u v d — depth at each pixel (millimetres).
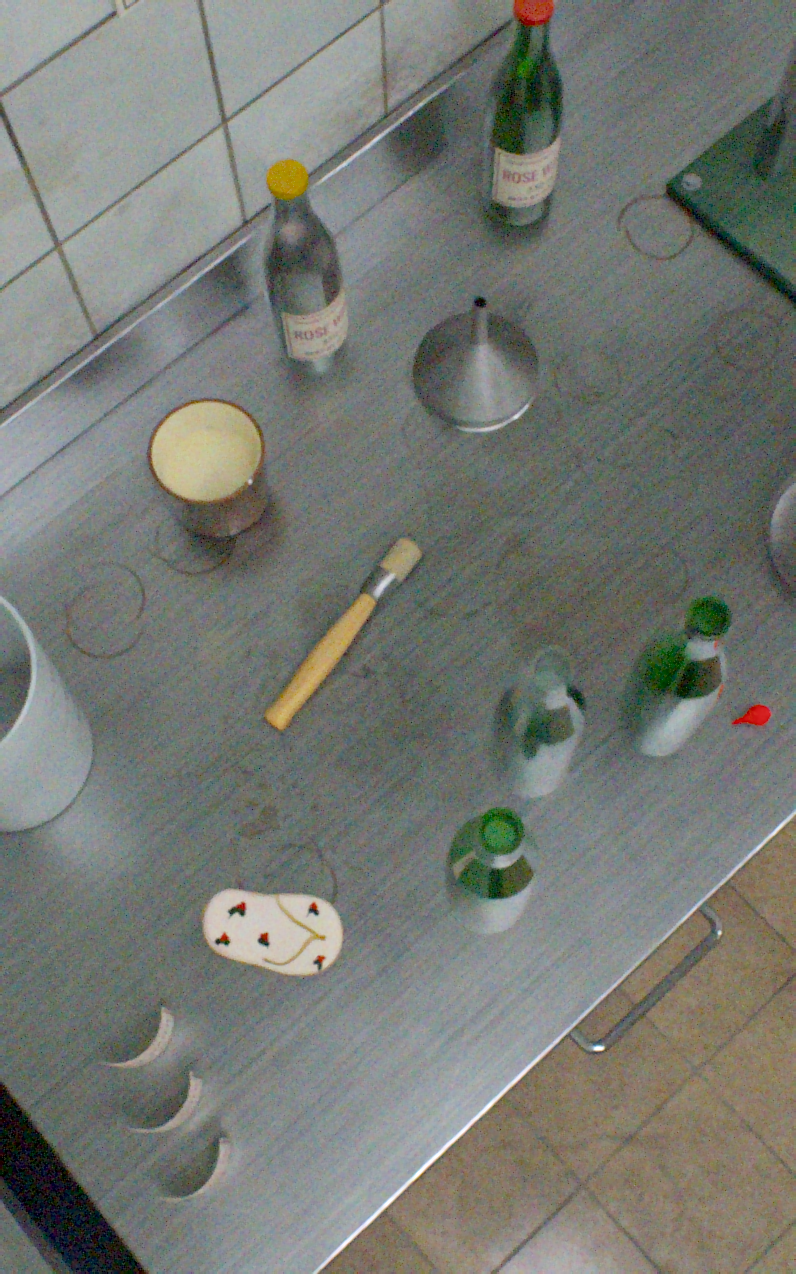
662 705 1064
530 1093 1795
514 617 1091
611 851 1029
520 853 1031
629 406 1146
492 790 1047
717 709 1061
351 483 1133
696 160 1206
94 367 1098
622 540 1108
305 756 1061
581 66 1256
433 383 1134
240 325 1183
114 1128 980
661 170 1218
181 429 1095
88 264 1029
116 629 1100
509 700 1069
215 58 962
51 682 934
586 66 1256
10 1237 941
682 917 1012
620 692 1068
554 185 1217
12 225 942
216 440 1104
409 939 1014
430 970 1007
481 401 1125
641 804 1040
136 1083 989
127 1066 973
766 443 1130
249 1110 981
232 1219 958
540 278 1187
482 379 1117
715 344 1161
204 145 1023
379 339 1174
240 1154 971
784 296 1173
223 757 1063
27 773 940
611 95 1245
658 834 1032
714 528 1108
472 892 1024
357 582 1105
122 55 897
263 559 1114
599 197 1211
